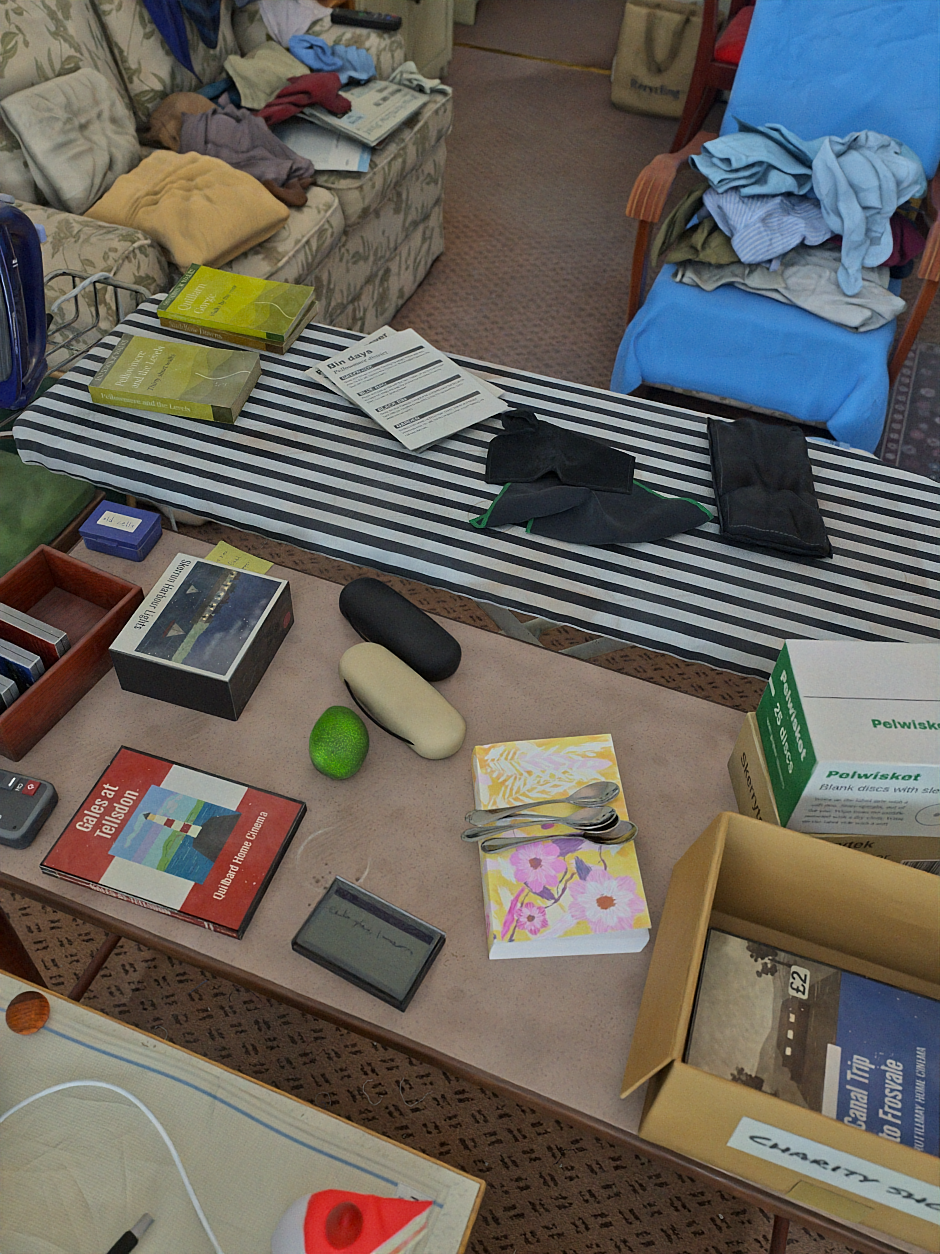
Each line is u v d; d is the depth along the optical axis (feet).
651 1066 2.331
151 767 3.205
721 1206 4.648
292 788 3.225
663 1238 4.557
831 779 2.666
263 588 3.500
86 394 4.213
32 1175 2.493
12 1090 2.616
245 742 3.333
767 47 8.175
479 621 6.913
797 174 7.509
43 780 3.126
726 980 2.803
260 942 2.890
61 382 4.254
